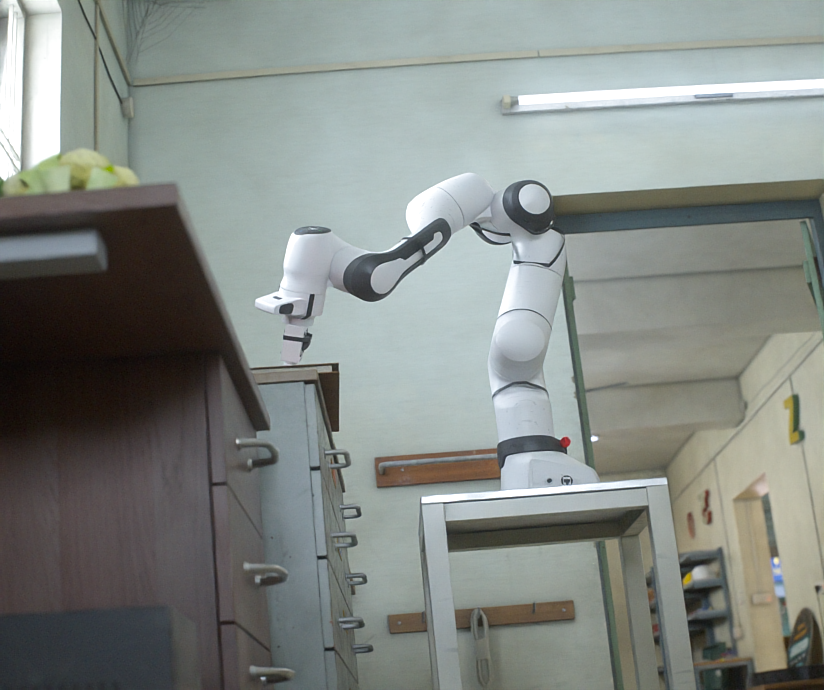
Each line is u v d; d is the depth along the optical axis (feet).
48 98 11.900
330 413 8.234
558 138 15.432
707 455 38.911
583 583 13.821
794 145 15.419
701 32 15.895
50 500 5.305
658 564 8.302
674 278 26.910
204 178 15.266
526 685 13.490
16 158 11.578
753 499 36.468
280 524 7.065
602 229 15.692
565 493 8.453
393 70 15.711
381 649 13.604
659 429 34.750
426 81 15.665
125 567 5.222
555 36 15.865
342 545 7.890
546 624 13.687
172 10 15.980
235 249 14.989
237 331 14.684
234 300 14.798
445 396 14.455
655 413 34.453
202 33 15.875
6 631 4.092
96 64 13.654
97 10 13.863
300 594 6.949
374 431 14.332
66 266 4.272
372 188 15.227
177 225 4.276
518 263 9.475
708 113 15.545
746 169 15.318
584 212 15.745
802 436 29.543
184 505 5.302
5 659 4.064
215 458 5.368
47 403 5.433
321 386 7.664
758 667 35.022
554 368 14.556
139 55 15.781
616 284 26.867
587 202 15.469
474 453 14.197
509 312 9.266
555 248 9.494
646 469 44.935
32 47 12.070
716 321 26.623
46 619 4.105
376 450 14.266
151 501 5.306
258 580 6.059
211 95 15.607
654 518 8.394
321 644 6.867
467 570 13.864
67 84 12.287
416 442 14.294
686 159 15.354
